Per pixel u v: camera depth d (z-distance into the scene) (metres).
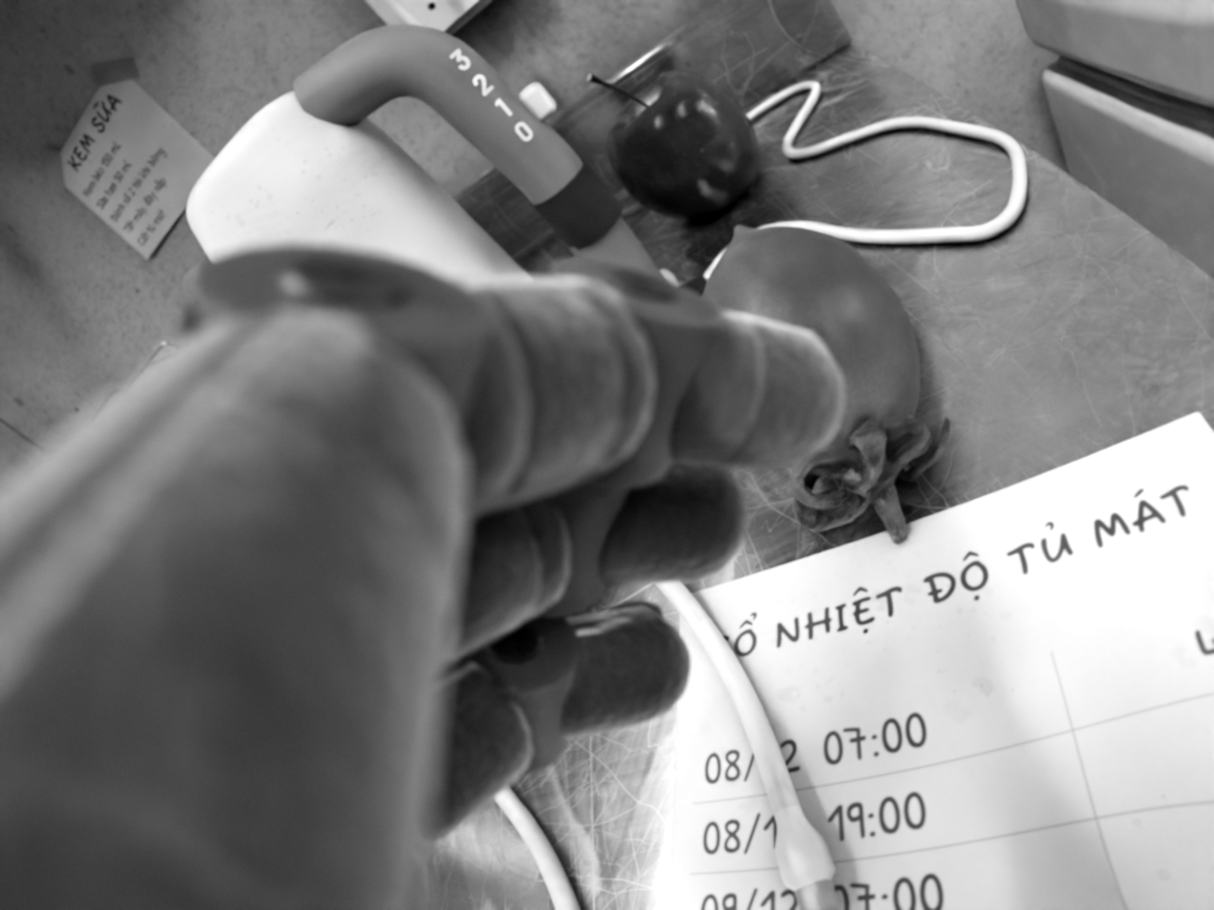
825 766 0.139
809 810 0.135
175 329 0.578
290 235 0.229
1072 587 0.127
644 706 0.077
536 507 0.063
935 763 0.124
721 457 0.060
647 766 0.171
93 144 0.445
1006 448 0.161
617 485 0.056
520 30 0.420
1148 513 0.124
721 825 0.145
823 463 0.168
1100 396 0.150
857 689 0.147
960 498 0.162
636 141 0.310
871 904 0.113
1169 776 0.094
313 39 0.414
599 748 0.185
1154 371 0.143
